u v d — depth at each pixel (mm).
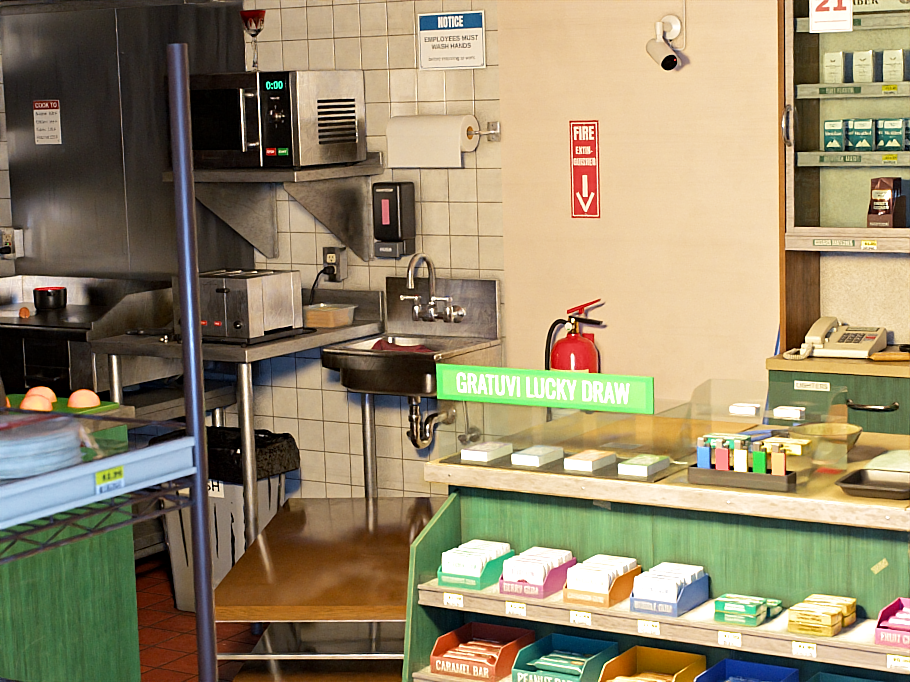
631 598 3467
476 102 6000
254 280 5726
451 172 6084
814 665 3446
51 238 7060
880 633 3220
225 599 4605
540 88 5870
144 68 6709
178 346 5820
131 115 6770
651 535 3591
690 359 5717
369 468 6328
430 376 5801
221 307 5765
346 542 5147
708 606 3488
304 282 6459
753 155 5521
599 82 5758
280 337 5849
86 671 4492
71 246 7011
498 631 3791
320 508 5576
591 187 5818
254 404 6648
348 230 6185
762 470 3439
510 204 5982
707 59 5558
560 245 5905
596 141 5788
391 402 6331
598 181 5802
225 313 5761
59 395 6716
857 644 3221
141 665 5578
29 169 7073
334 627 5332
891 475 3448
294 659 5043
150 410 6292
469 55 5983
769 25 5442
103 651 4539
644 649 3616
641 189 5729
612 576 3516
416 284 6185
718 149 5577
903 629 3205
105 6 6767
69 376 6140
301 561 4954
